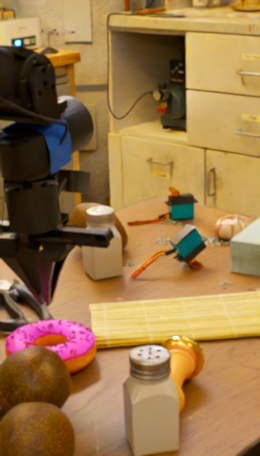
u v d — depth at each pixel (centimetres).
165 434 85.4
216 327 109.6
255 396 95.7
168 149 330.0
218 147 314.8
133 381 84.8
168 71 366.8
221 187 318.4
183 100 337.7
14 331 105.9
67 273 131.2
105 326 110.9
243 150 308.1
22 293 120.8
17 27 329.3
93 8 355.0
